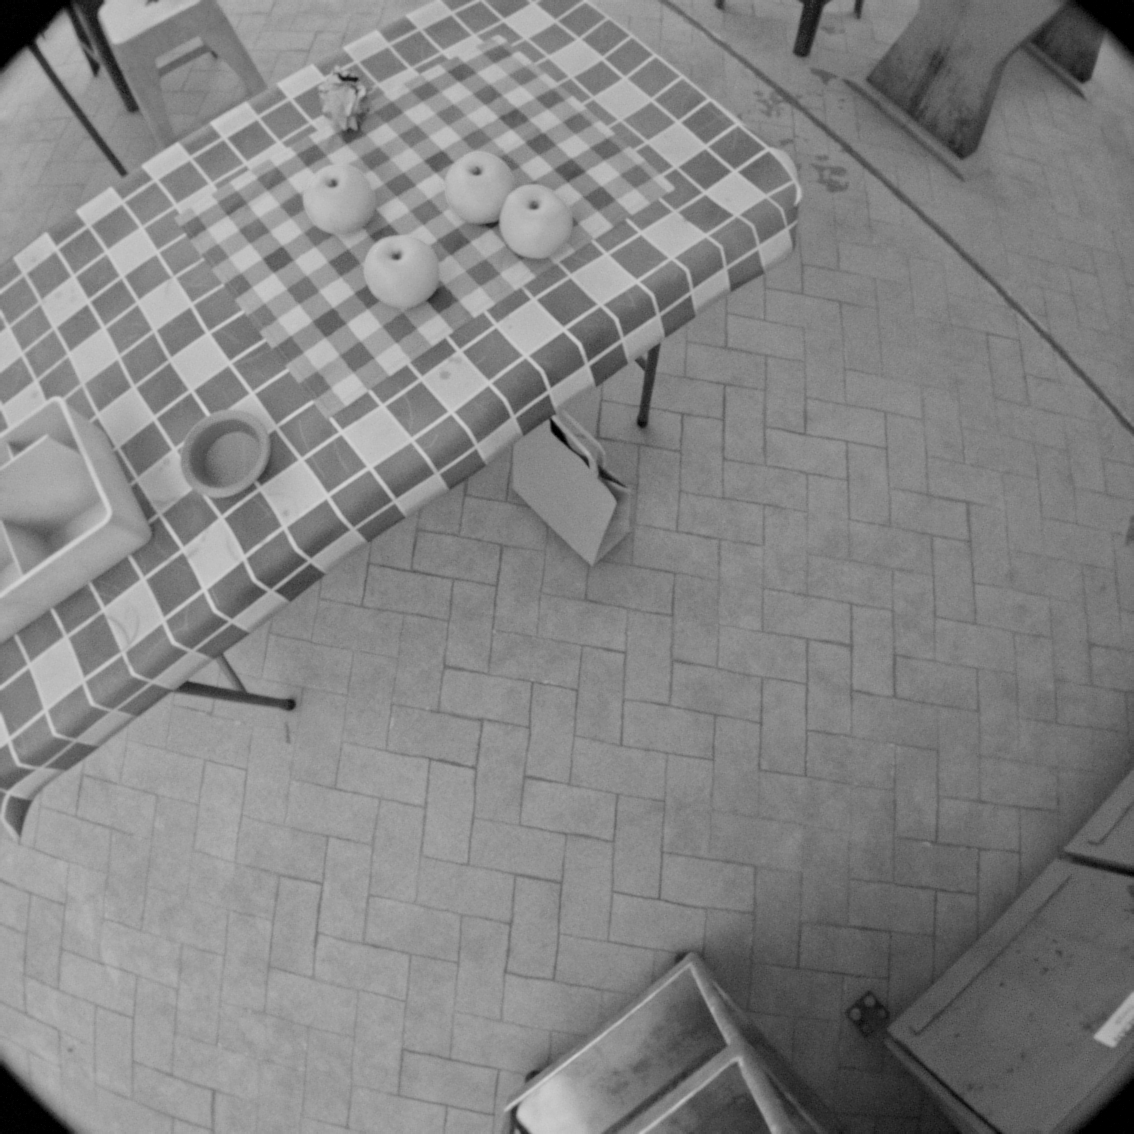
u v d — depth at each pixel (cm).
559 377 74.4
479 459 75.2
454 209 75.5
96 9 145.1
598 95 84.3
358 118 82.3
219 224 79.2
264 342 75.2
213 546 69.1
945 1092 89.3
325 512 68.9
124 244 78.8
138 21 128.4
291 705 135.7
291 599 72.7
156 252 78.4
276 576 68.6
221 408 73.2
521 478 140.9
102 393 73.7
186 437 69.2
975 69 149.2
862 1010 123.4
